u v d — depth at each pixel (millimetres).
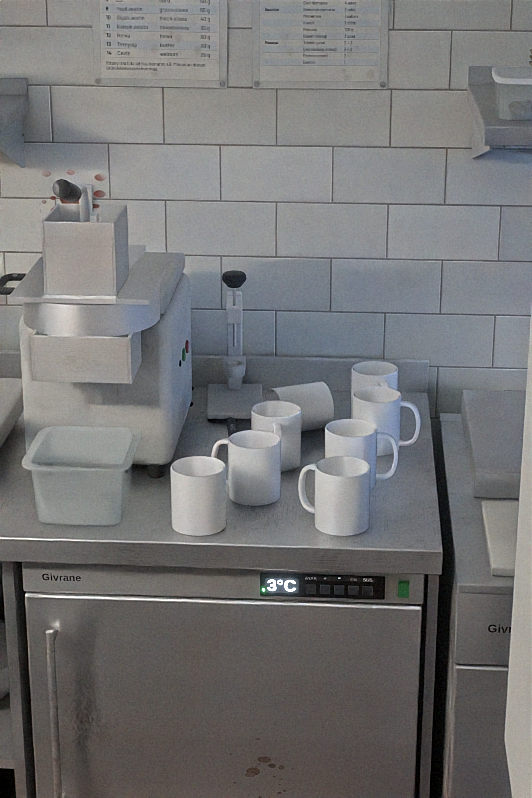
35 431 2463
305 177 2788
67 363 2309
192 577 2302
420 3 2671
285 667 2341
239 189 2803
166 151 2788
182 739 2396
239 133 2769
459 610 2208
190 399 2703
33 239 2861
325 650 2327
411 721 2359
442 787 2437
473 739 2276
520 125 2308
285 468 2511
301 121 2754
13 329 2923
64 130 2787
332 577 2282
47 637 2301
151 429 2449
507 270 2822
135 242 2850
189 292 2647
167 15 2701
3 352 2905
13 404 2628
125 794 2437
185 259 2855
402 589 2280
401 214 2800
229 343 2796
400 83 2720
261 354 2908
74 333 2293
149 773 2421
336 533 2281
